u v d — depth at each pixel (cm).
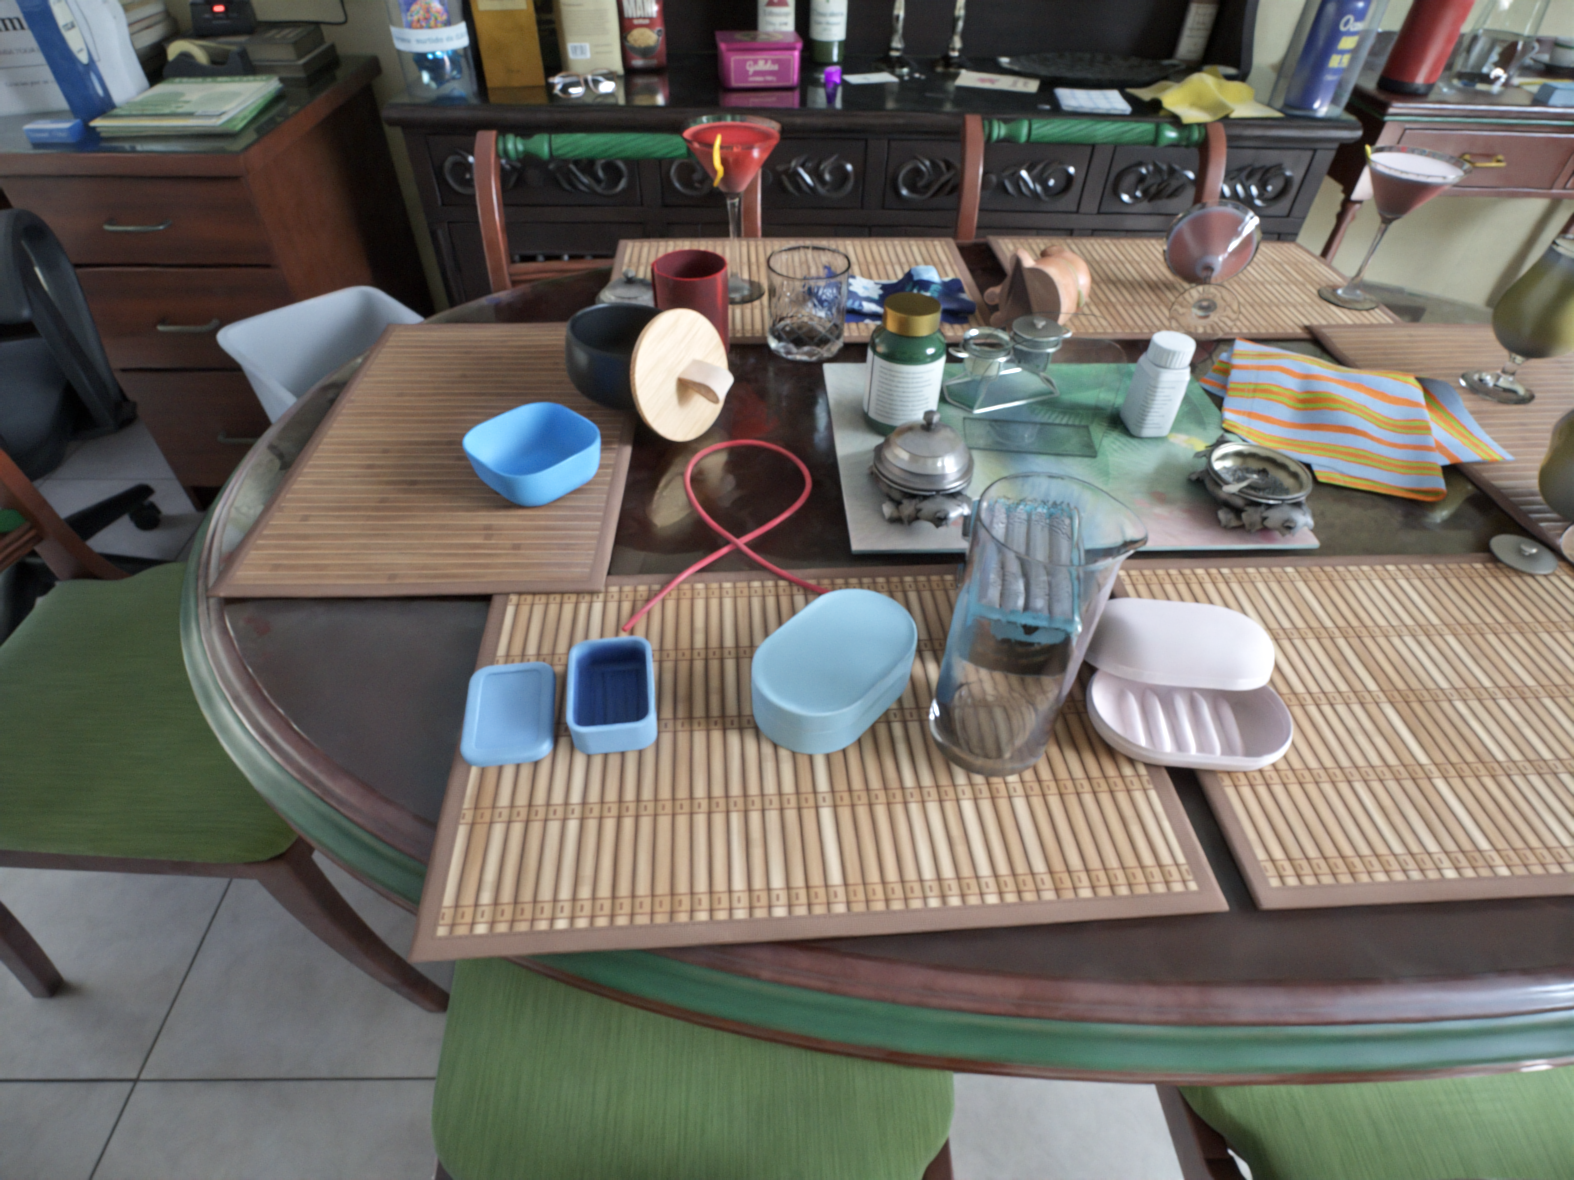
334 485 73.4
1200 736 55.2
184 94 149.8
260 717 56.9
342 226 173.7
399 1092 108.3
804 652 55.0
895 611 57.8
